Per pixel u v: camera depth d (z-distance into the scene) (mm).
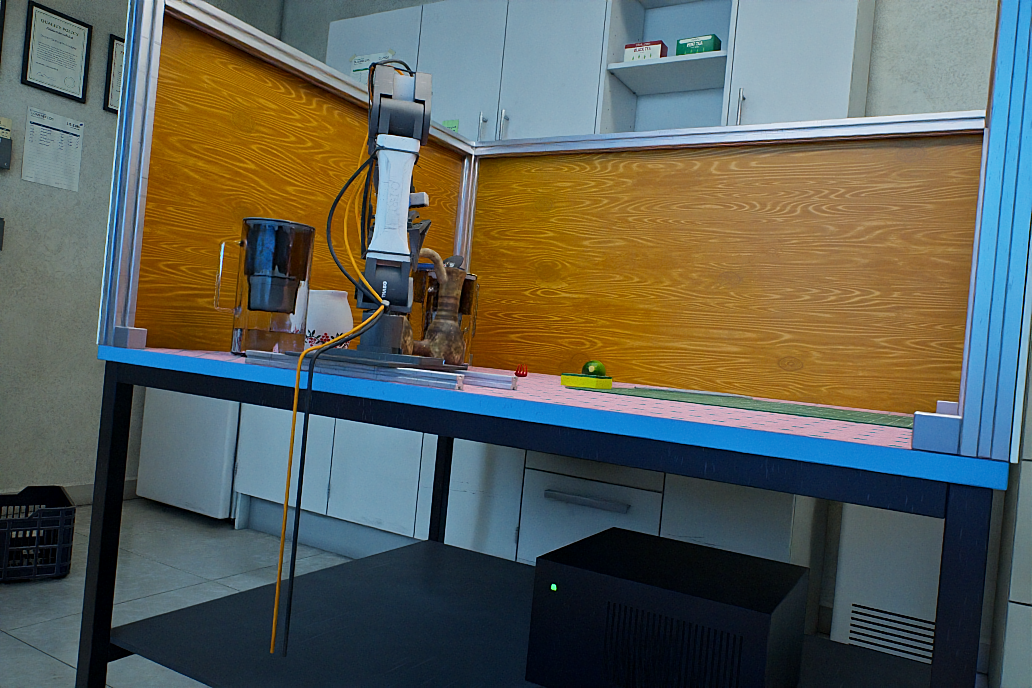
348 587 1794
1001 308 716
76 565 2471
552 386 1412
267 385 1183
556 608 1352
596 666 1310
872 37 2507
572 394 1189
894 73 2469
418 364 1110
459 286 1599
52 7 2986
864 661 1628
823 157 1844
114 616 2085
